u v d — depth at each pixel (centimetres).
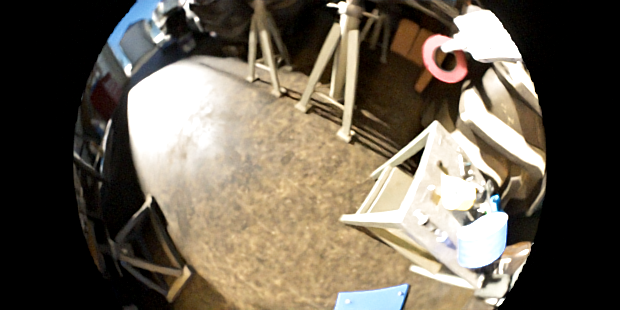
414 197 22.5
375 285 54.5
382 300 49.3
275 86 91.7
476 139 30.7
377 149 81.6
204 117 89.6
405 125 89.0
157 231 53.2
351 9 29.1
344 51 48.1
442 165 24.0
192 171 74.9
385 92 100.1
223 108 92.0
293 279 56.8
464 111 27.5
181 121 89.4
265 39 63.3
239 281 54.4
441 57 61.5
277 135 83.6
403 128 88.0
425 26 76.3
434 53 12.5
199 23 62.5
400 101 97.6
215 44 144.4
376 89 100.6
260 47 125.5
